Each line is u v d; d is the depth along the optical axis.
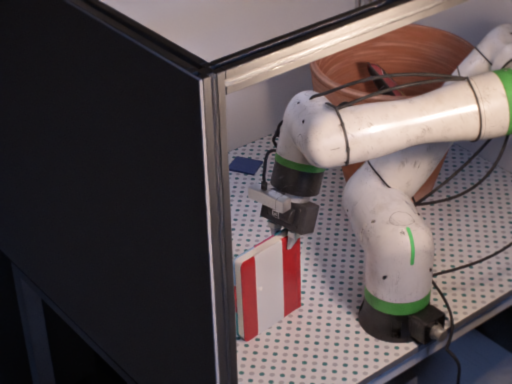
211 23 2.618
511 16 2.533
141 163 1.752
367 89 2.698
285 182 2.096
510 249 2.450
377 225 2.132
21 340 2.887
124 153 1.789
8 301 2.801
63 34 1.811
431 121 1.962
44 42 1.885
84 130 1.884
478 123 1.968
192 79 1.526
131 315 2.016
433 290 2.334
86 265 2.107
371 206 2.179
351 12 1.694
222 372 1.823
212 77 1.539
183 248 1.742
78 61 1.803
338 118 1.945
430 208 2.597
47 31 1.858
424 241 2.091
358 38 1.684
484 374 2.885
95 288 2.113
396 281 2.121
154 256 1.841
